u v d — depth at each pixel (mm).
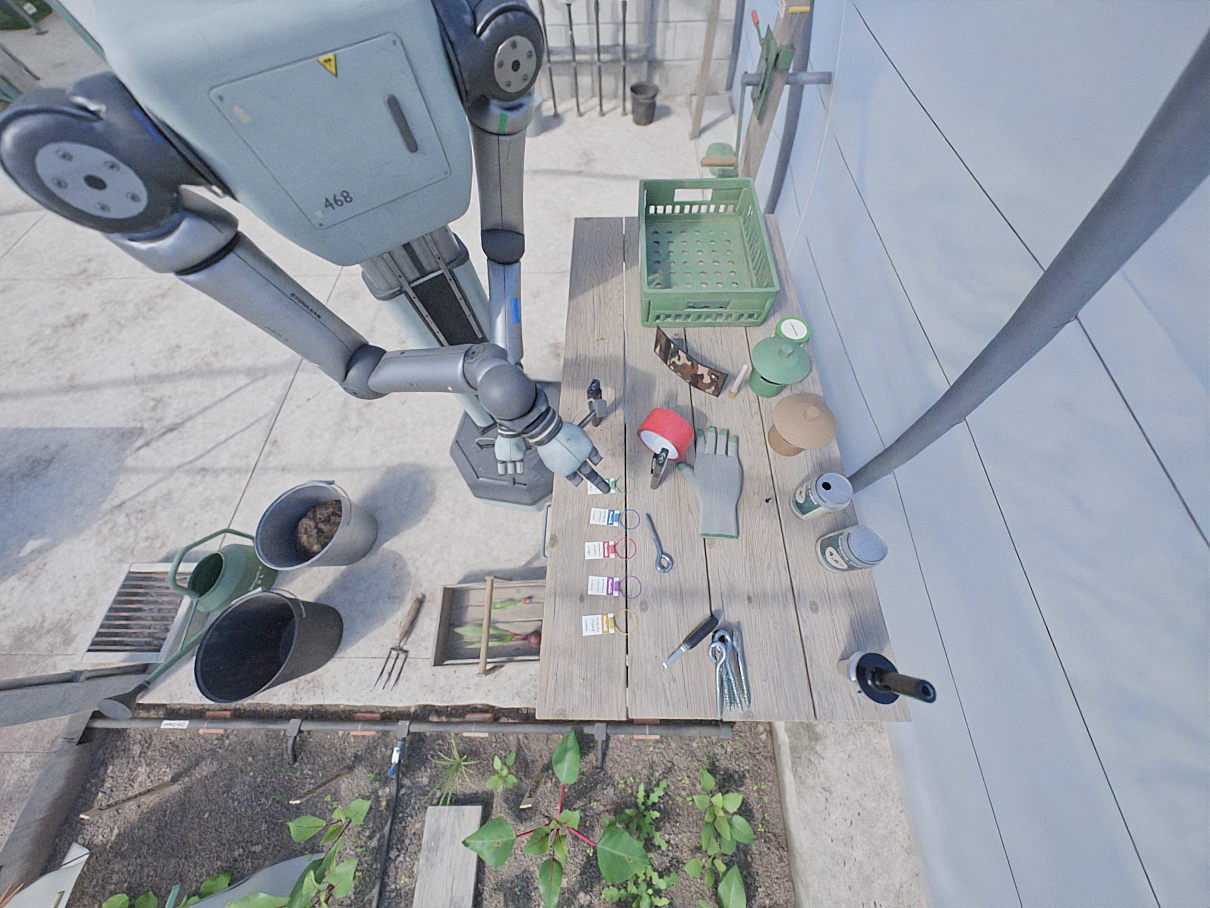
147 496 1611
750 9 2327
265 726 1306
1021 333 573
